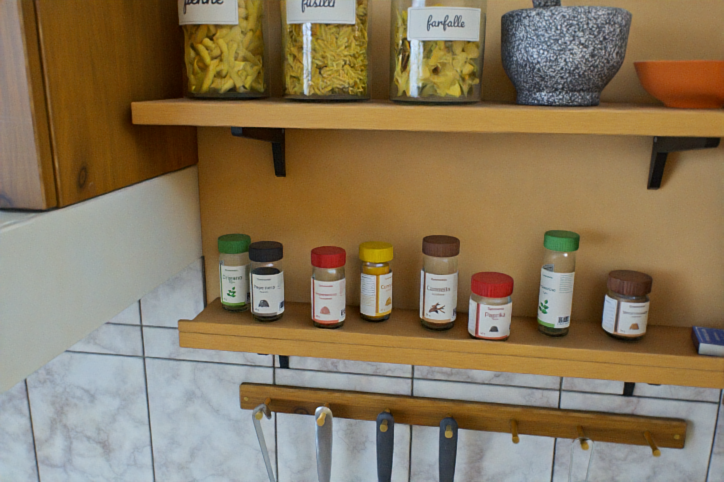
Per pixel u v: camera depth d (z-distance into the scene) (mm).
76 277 597
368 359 757
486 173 808
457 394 882
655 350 746
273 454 953
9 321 510
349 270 869
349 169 833
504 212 817
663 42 738
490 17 760
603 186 790
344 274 872
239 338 776
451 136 802
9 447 1026
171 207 788
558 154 788
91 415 986
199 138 854
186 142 820
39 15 527
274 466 958
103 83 624
